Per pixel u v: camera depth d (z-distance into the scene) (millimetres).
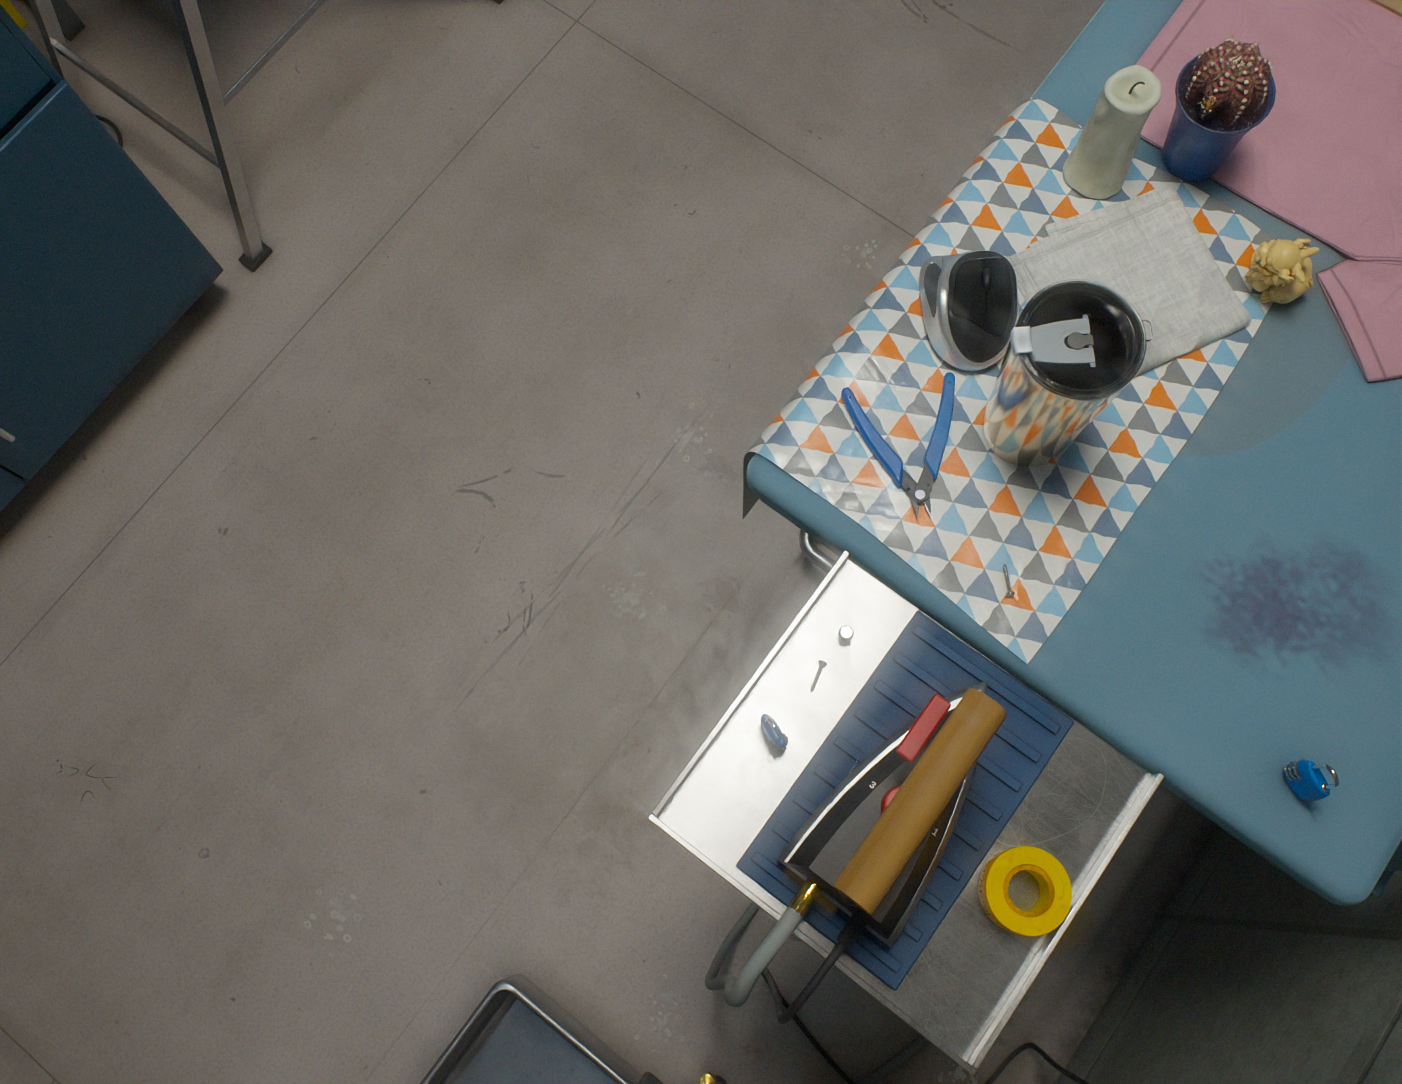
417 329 1992
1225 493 981
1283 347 1014
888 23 2124
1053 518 979
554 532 1890
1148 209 1047
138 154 2101
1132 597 960
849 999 1690
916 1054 1668
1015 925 884
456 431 1941
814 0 2142
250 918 1746
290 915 1745
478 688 1827
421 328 1993
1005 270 1020
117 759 1815
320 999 1713
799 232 2018
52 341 1692
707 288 1996
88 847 1781
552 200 2050
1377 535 968
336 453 1937
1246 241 1040
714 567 1866
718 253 2013
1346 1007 1090
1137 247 1037
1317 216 1043
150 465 1942
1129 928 1704
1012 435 937
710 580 1861
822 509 988
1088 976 1689
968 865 921
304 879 1758
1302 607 954
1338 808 911
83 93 2032
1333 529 970
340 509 1911
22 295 1598
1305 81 1078
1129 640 951
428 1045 1692
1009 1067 1660
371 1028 1700
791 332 1969
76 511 1925
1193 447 993
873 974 907
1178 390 1005
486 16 2155
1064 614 957
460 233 2038
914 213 2021
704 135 2075
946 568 970
